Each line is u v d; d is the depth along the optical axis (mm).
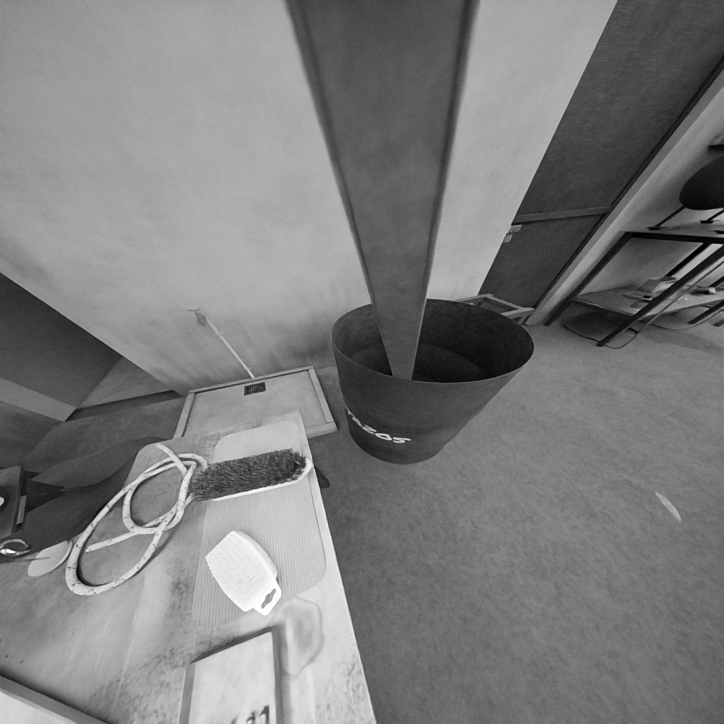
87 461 417
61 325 1662
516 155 945
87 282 888
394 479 1032
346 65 53
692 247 1822
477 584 741
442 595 725
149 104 606
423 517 904
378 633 670
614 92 907
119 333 1088
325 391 1540
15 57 510
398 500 960
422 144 66
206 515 348
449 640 651
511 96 793
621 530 832
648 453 1059
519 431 1196
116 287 929
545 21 679
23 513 274
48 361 1493
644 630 645
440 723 550
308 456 422
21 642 256
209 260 944
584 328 2004
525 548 807
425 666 618
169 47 550
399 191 81
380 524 893
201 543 321
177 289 1000
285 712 210
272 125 695
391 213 90
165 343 1201
